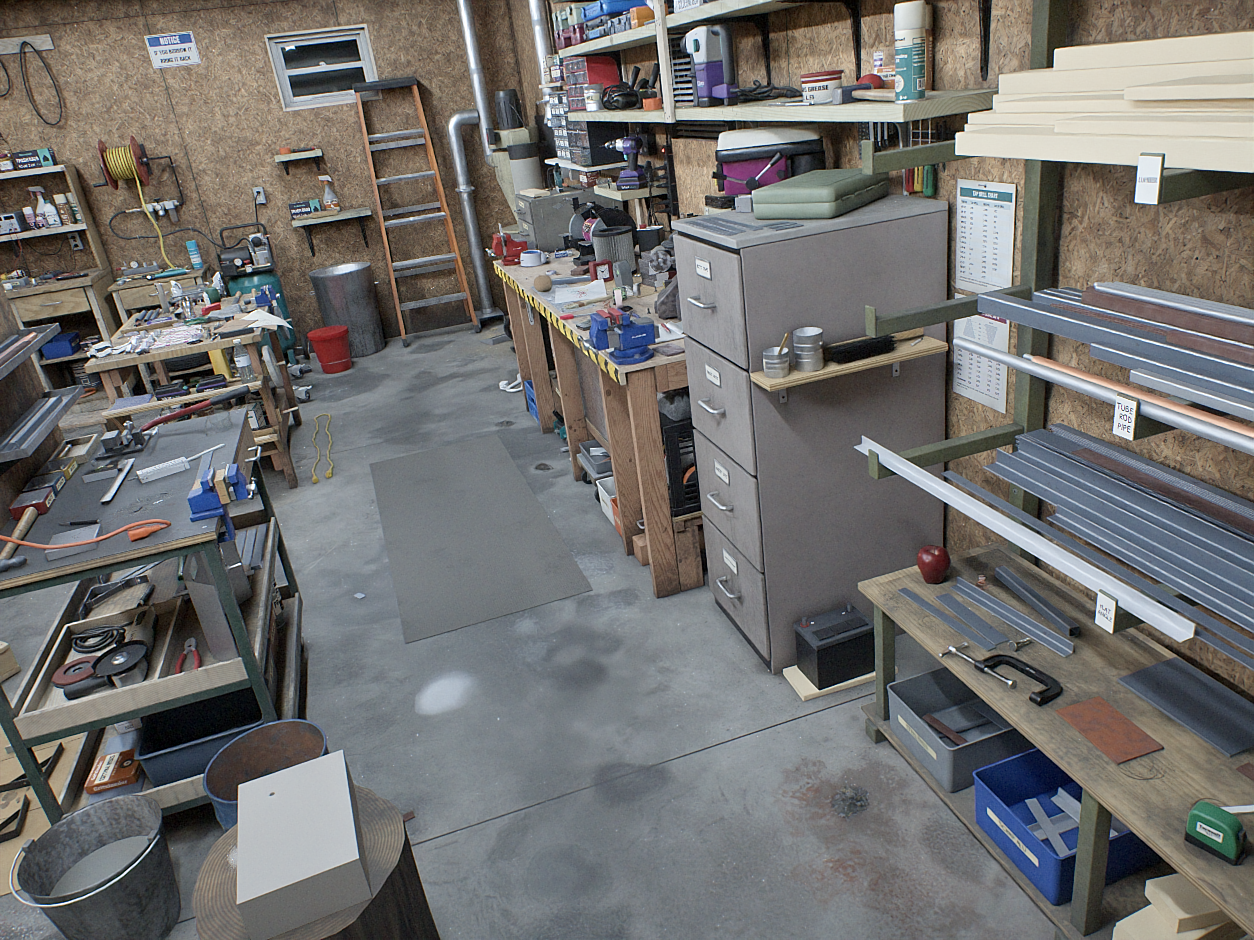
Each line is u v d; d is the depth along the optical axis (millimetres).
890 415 2498
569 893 2054
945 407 2582
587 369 3816
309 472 4697
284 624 2964
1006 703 1800
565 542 3631
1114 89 1583
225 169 6451
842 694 2572
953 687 2347
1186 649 1941
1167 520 1642
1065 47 1845
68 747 2778
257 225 6593
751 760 2374
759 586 2584
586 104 4428
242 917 1451
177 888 2210
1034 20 1845
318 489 4467
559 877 2099
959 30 2167
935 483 1922
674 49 3926
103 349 4143
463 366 6195
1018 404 2168
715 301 2396
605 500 3729
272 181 6570
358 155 6688
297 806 1628
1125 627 1465
